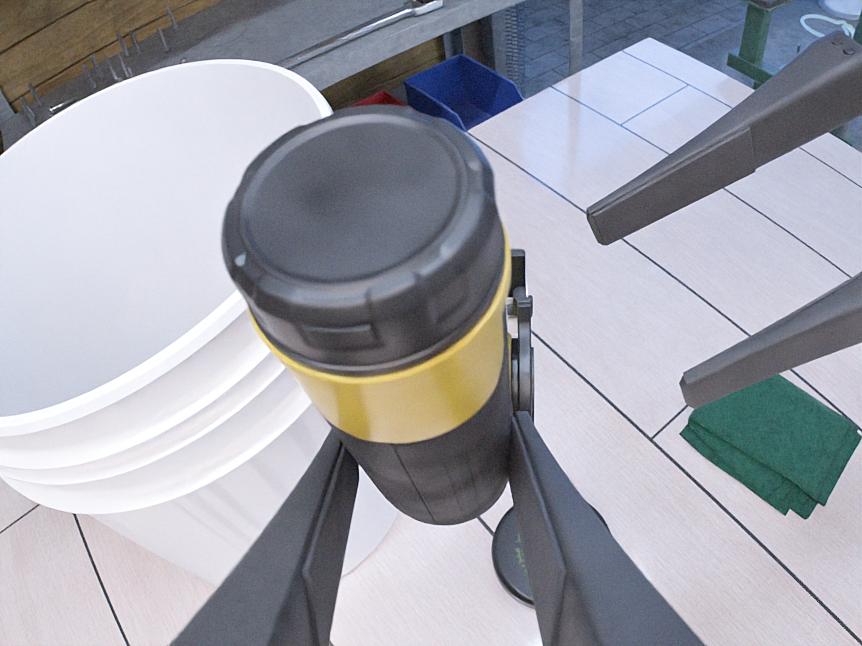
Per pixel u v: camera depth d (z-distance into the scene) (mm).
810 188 741
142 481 301
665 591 489
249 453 311
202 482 305
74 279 482
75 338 494
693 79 911
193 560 418
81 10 921
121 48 1017
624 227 221
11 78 915
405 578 529
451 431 106
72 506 304
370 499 483
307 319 74
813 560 477
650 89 903
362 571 538
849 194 727
